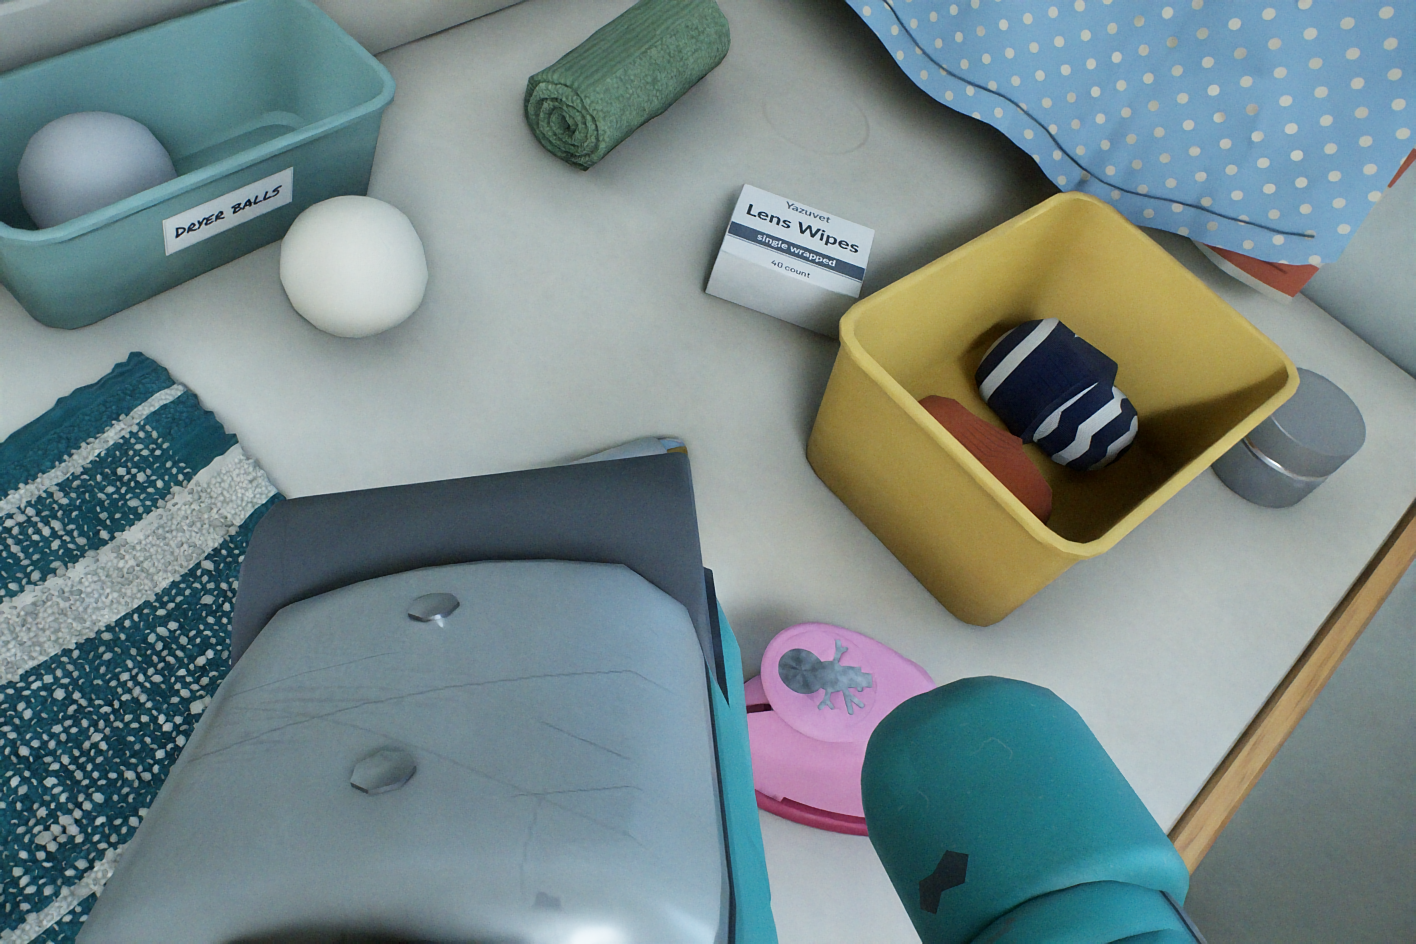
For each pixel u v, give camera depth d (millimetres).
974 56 679
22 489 513
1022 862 112
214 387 570
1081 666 594
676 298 672
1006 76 673
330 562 59
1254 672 616
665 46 709
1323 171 590
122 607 495
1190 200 637
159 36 592
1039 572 530
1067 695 582
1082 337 685
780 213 679
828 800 502
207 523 525
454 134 706
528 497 62
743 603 570
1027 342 641
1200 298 624
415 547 60
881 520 595
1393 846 992
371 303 562
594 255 676
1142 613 621
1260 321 779
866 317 563
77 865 435
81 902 430
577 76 670
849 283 659
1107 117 645
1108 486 663
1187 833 553
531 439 595
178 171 638
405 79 723
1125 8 611
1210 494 681
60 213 546
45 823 442
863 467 584
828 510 612
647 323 656
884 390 535
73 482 522
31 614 485
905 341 623
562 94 669
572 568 55
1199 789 571
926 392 672
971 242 601
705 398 636
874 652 489
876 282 717
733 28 829
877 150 789
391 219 567
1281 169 602
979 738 122
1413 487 723
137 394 552
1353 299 790
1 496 510
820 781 492
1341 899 1061
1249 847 1108
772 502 607
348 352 600
